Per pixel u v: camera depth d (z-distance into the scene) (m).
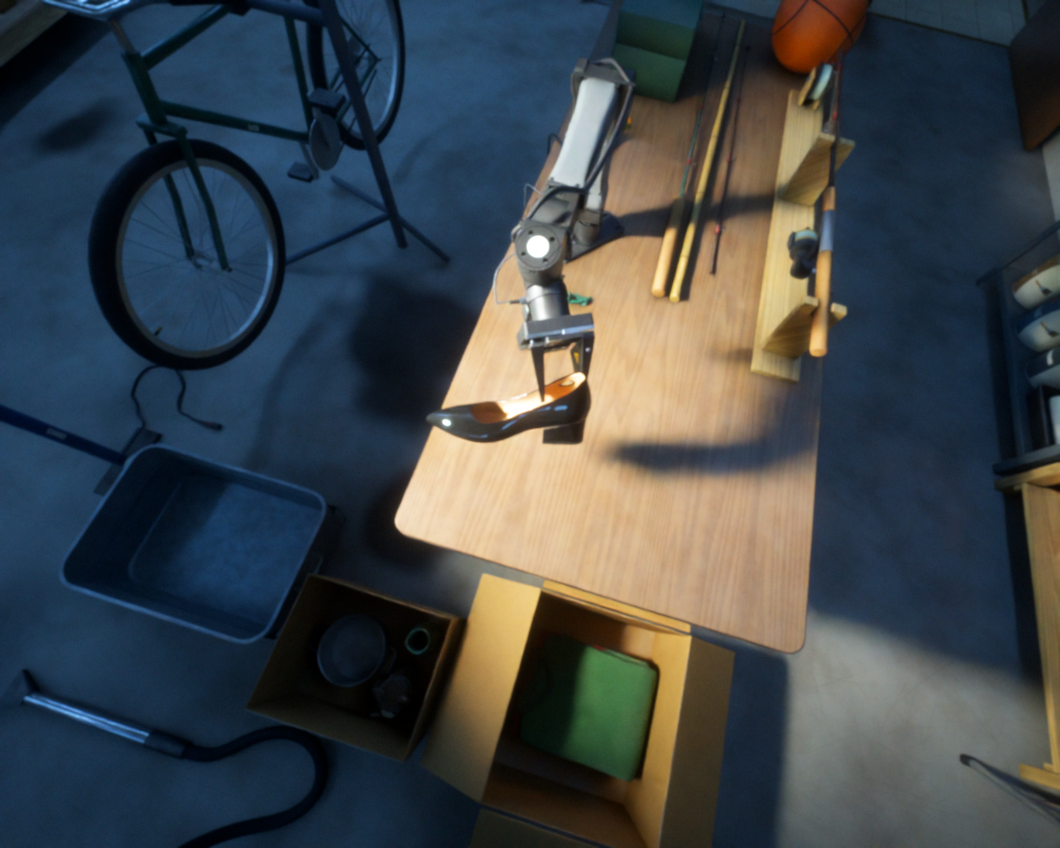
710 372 1.028
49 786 1.257
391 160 2.206
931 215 2.313
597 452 0.940
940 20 2.990
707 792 1.148
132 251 1.916
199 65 2.362
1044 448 1.635
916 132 2.549
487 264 2.014
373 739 1.181
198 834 1.240
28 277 1.838
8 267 1.848
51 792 1.252
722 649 1.265
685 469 0.939
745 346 1.060
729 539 0.891
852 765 1.402
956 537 1.694
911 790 1.388
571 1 2.793
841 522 1.686
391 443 1.683
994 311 2.108
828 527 1.675
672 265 1.135
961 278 2.169
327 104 1.498
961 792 1.395
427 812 1.291
